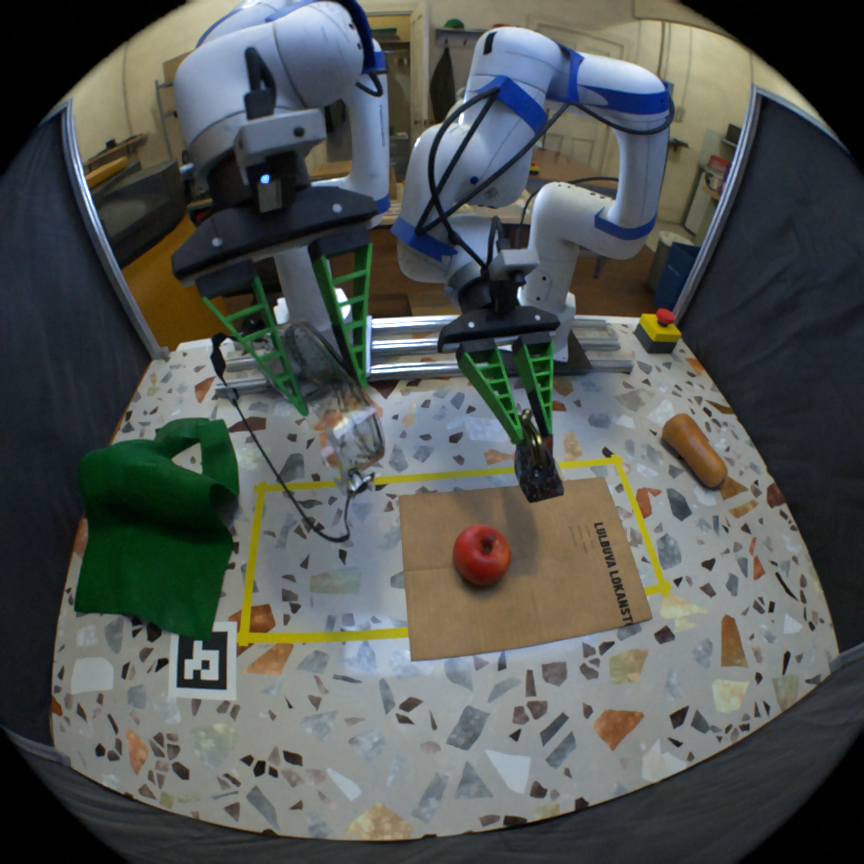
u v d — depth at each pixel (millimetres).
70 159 302
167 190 817
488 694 357
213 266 190
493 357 373
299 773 298
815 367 413
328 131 3207
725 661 358
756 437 564
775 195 394
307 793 286
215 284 186
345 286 2465
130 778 253
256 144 116
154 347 652
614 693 351
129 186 737
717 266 593
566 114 2868
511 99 253
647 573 436
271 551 448
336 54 135
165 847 147
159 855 124
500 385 368
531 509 488
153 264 872
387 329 695
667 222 3873
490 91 237
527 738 328
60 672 311
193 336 1110
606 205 409
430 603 414
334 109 2777
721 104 2429
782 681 326
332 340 574
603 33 2020
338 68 144
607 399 618
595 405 608
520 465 365
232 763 295
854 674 236
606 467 534
